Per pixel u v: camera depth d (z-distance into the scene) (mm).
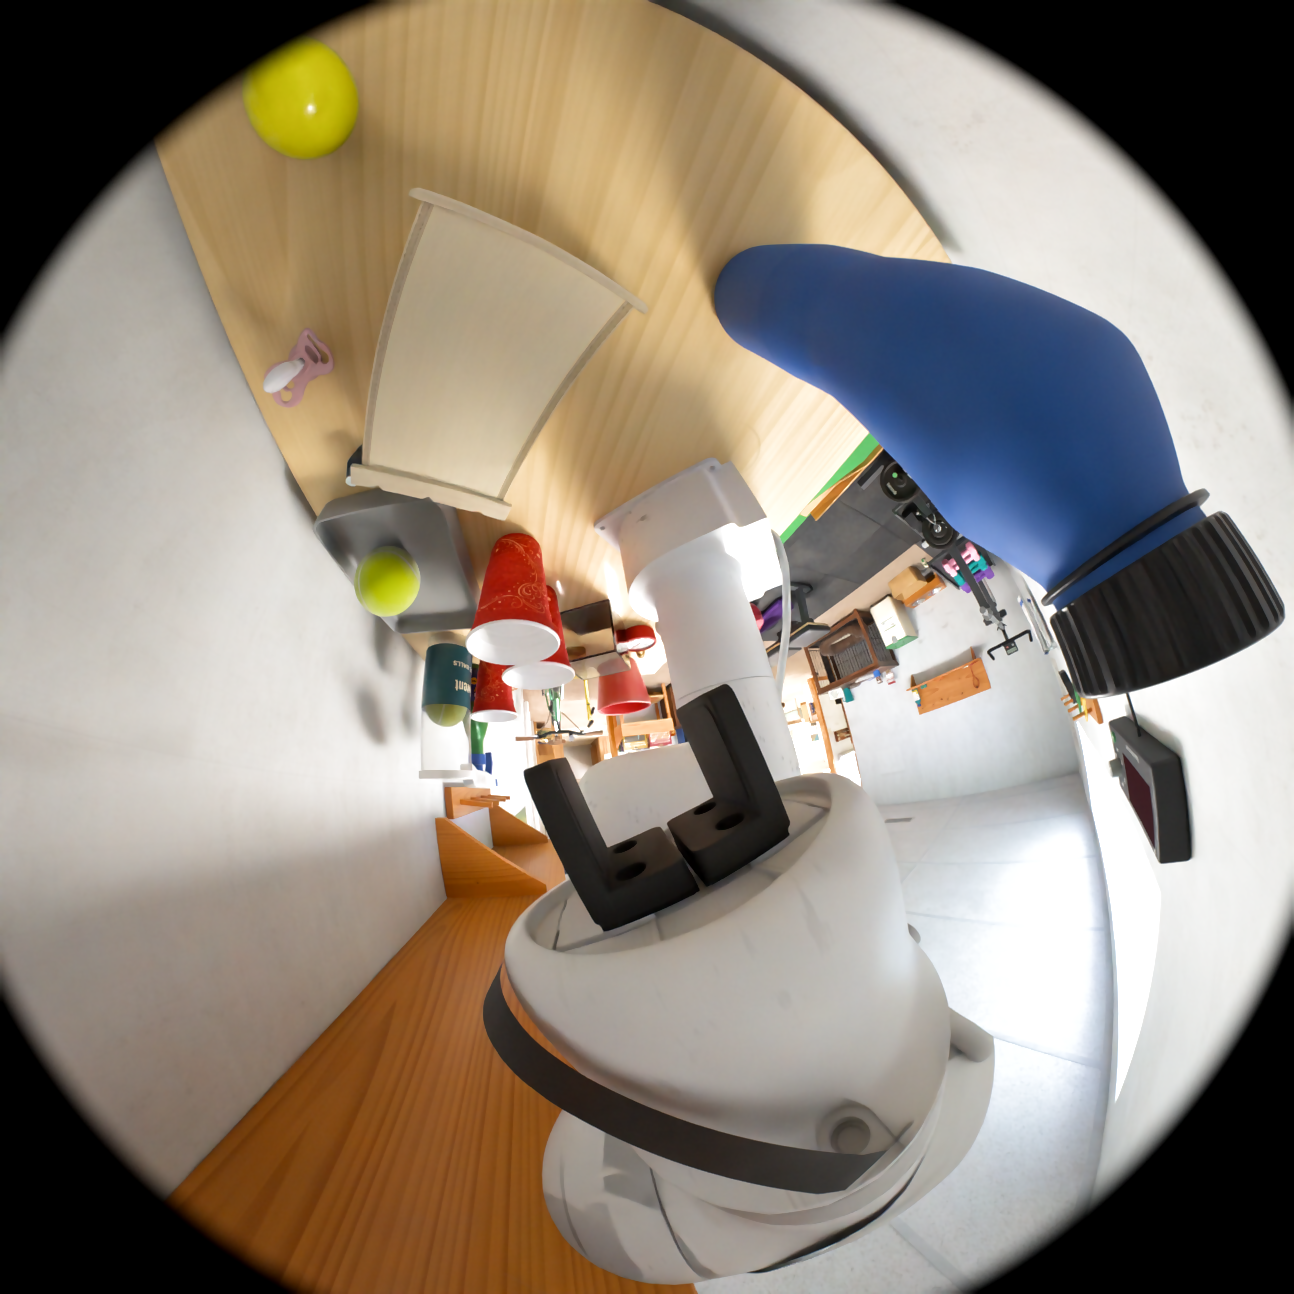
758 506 182
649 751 212
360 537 180
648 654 587
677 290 78
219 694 71
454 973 172
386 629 334
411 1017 92
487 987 160
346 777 211
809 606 2438
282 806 112
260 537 96
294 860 106
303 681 163
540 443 170
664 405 155
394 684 357
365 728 266
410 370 66
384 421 83
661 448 190
